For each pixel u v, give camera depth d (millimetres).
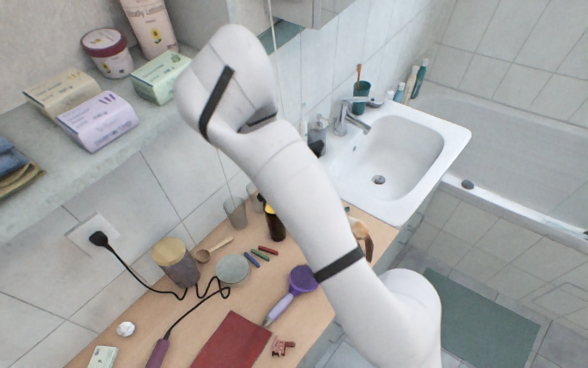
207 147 785
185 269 888
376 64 1275
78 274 691
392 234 957
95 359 796
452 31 1607
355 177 1264
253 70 266
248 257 927
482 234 1557
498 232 1491
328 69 1021
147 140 438
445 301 1767
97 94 452
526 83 1575
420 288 313
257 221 1007
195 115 276
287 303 838
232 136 278
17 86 455
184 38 528
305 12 653
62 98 424
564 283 1477
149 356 811
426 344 282
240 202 1041
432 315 297
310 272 883
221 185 913
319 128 1043
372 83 1342
